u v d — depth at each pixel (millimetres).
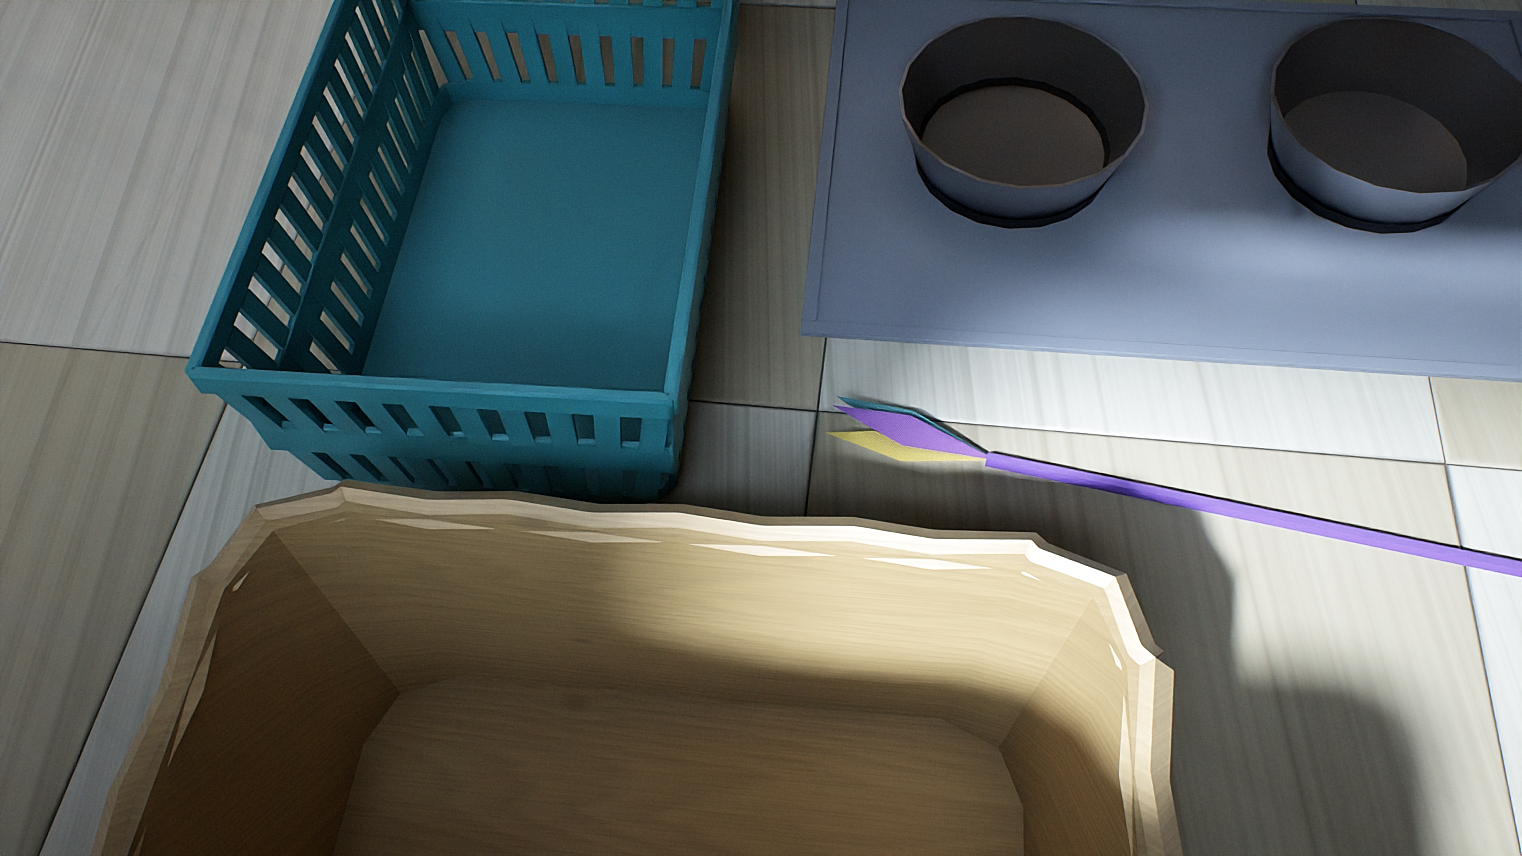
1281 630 554
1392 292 648
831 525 440
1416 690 537
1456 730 528
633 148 721
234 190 718
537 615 500
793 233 687
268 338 559
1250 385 623
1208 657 548
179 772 415
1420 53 698
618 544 451
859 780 520
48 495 613
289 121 576
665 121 731
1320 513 584
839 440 615
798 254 678
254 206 548
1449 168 688
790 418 623
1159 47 752
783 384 633
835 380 633
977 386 628
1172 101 727
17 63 783
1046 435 612
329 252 609
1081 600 430
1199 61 744
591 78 727
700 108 735
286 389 503
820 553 441
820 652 498
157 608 579
